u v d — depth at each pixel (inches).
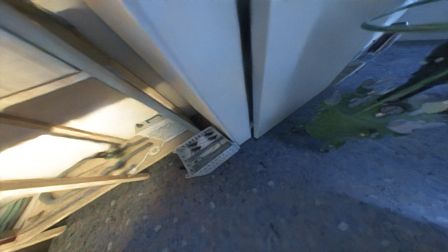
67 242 21.55
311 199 17.78
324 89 36.03
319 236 14.94
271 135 28.17
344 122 14.59
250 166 23.81
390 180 17.22
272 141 26.88
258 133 23.98
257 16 5.53
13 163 22.01
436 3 36.97
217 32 5.67
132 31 7.62
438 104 9.63
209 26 5.26
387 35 35.48
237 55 7.46
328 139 19.63
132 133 33.17
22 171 23.84
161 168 28.80
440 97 24.94
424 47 39.64
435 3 37.07
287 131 27.92
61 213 20.76
